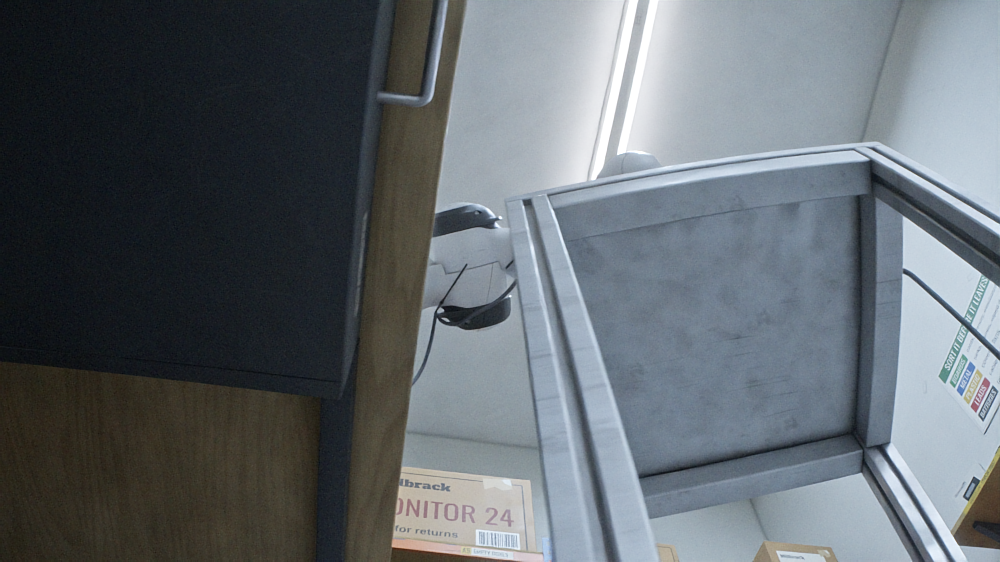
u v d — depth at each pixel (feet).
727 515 10.342
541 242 1.818
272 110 1.458
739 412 2.537
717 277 2.225
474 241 3.689
